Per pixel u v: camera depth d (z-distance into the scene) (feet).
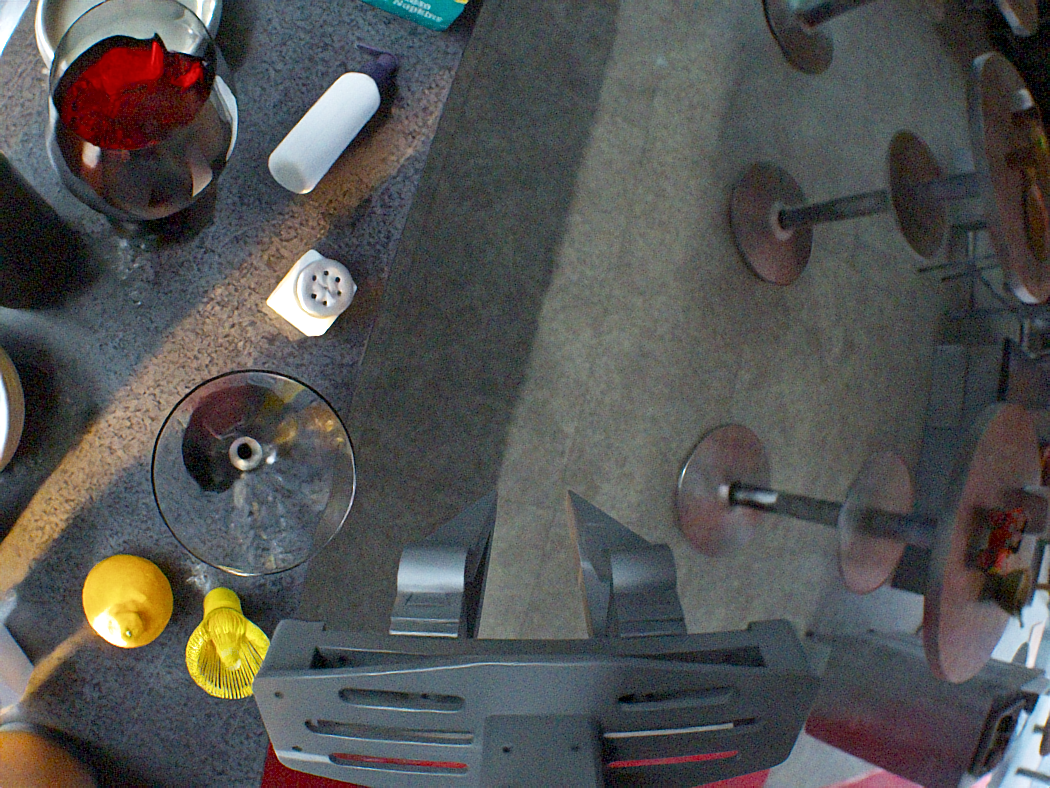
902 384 8.833
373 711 0.475
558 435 5.934
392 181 1.771
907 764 5.592
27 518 1.290
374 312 1.741
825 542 7.860
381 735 0.495
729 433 6.855
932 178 5.756
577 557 0.761
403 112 1.788
